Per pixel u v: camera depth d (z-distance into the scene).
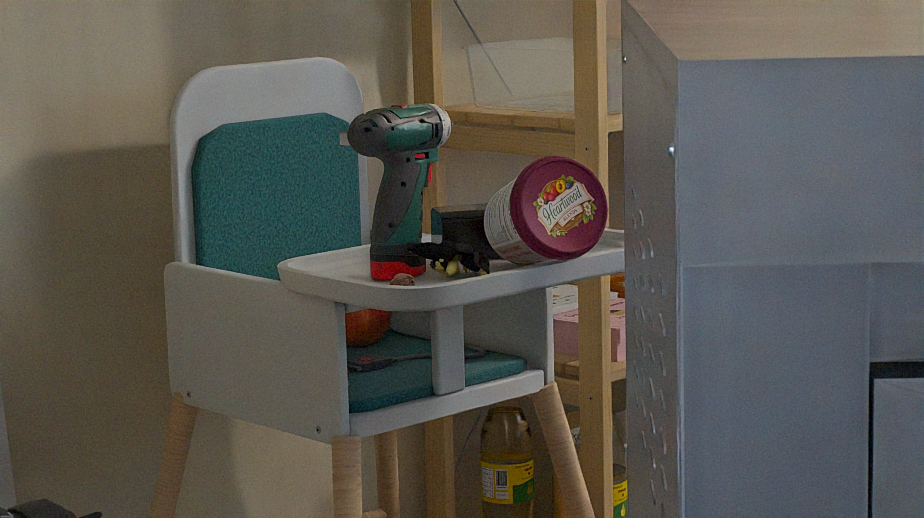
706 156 0.981
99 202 2.454
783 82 0.972
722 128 0.978
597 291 2.622
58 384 2.437
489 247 2.247
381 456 2.671
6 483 2.338
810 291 1.003
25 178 2.371
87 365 2.466
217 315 2.315
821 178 0.980
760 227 0.986
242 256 2.435
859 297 1.002
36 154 2.379
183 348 2.377
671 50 1.043
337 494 2.171
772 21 1.278
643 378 1.436
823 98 0.973
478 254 2.145
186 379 2.382
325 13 2.694
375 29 2.765
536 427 3.105
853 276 1.000
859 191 0.980
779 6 1.464
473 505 3.017
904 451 1.010
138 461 2.540
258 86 2.438
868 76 0.970
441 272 2.184
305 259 2.211
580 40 2.579
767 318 1.006
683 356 1.012
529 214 2.103
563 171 2.128
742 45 1.066
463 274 2.168
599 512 2.679
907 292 1.001
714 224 0.987
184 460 2.417
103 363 2.484
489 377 2.336
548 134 2.645
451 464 2.888
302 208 2.492
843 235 0.985
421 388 2.265
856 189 0.980
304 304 2.188
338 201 2.532
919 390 1.004
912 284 1.000
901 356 1.007
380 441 2.661
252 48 2.607
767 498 1.023
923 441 1.009
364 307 2.176
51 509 1.231
